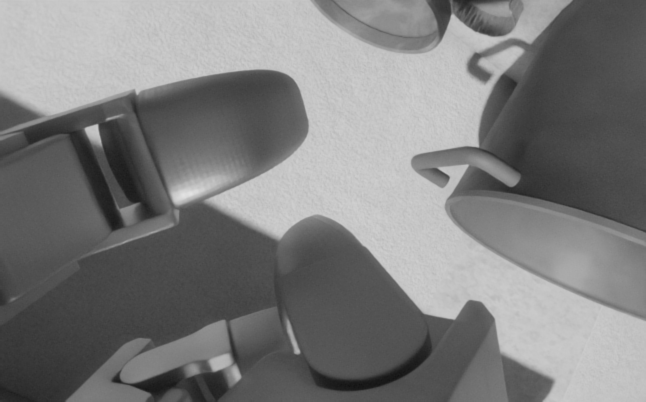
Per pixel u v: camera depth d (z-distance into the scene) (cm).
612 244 49.4
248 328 11.6
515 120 37.1
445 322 5.9
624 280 48.3
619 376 67.9
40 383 43.9
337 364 5.2
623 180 29.0
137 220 9.6
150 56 46.5
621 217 28.2
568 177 30.7
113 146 10.2
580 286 50.4
